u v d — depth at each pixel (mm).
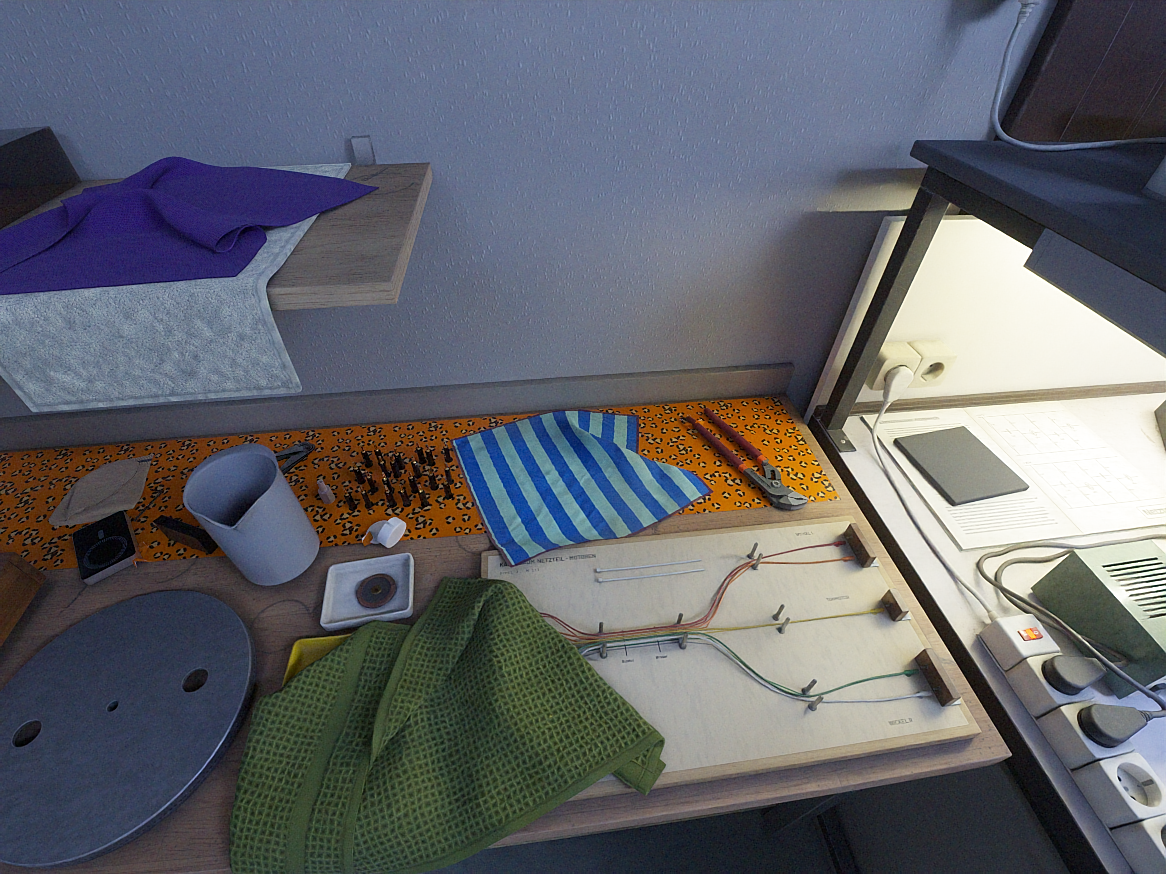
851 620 630
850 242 798
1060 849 522
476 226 715
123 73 547
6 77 533
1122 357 934
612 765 506
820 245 796
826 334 919
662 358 913
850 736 535
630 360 908
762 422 921
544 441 879
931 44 621
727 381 945
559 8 559
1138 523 754
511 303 804
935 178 616
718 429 906
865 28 602
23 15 500
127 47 532
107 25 517
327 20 541
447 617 630
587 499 788
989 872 660
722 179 710
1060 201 482
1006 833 631
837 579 672
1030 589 681
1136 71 647
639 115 643
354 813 476
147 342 405
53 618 638
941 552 716
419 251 730
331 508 773
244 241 453
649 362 916
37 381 414
